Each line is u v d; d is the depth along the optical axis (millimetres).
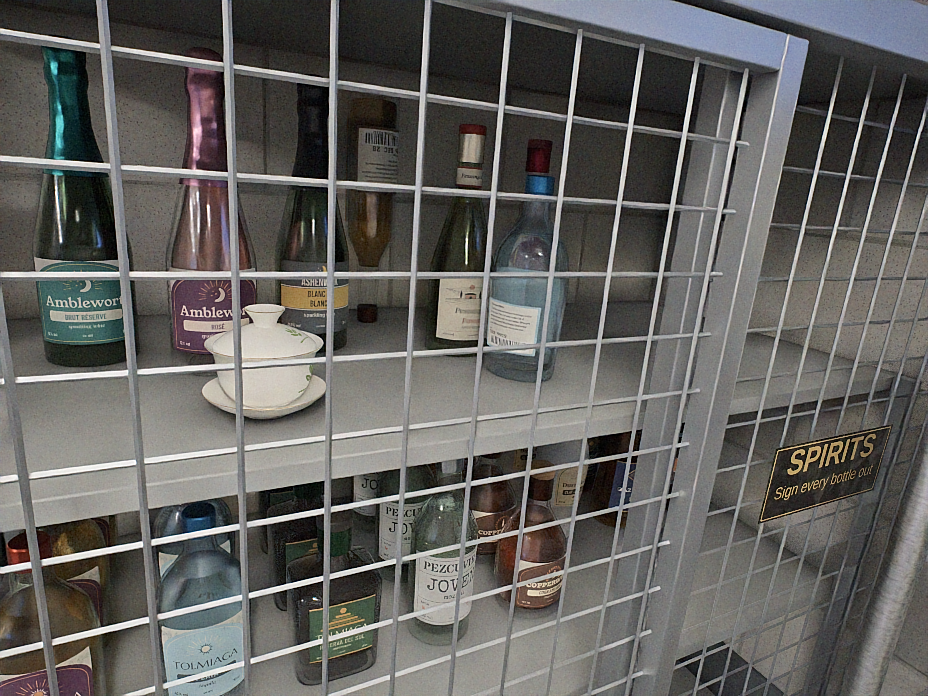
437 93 945
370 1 577
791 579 932
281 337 503
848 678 505
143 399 544
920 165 815
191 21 719
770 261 1023
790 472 636
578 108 1071
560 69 831
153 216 814
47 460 424
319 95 665
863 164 881
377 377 653
